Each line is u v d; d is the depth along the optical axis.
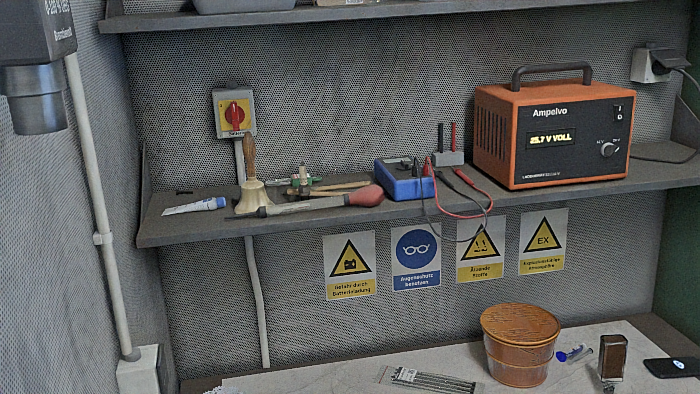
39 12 0.429
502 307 1.479
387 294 1.547
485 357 1.518
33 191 0.631
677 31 1.460
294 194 1.235
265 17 1.024
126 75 1.247
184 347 1.492
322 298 1.518
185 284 1.440
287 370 1.507
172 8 1.243
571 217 1.572
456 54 1.381
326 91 1.354
